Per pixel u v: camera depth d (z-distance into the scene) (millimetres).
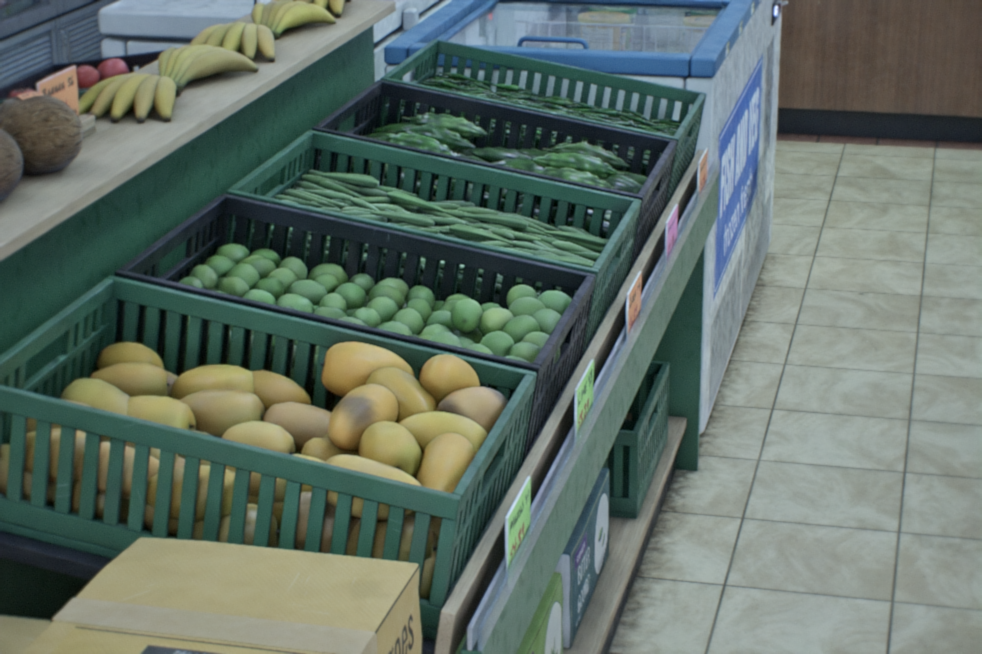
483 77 4110
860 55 6873
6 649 2062
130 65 4179
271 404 2447
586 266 3009
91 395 2348
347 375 2397
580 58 4051
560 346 2745
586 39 5087
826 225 5952
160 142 2754
